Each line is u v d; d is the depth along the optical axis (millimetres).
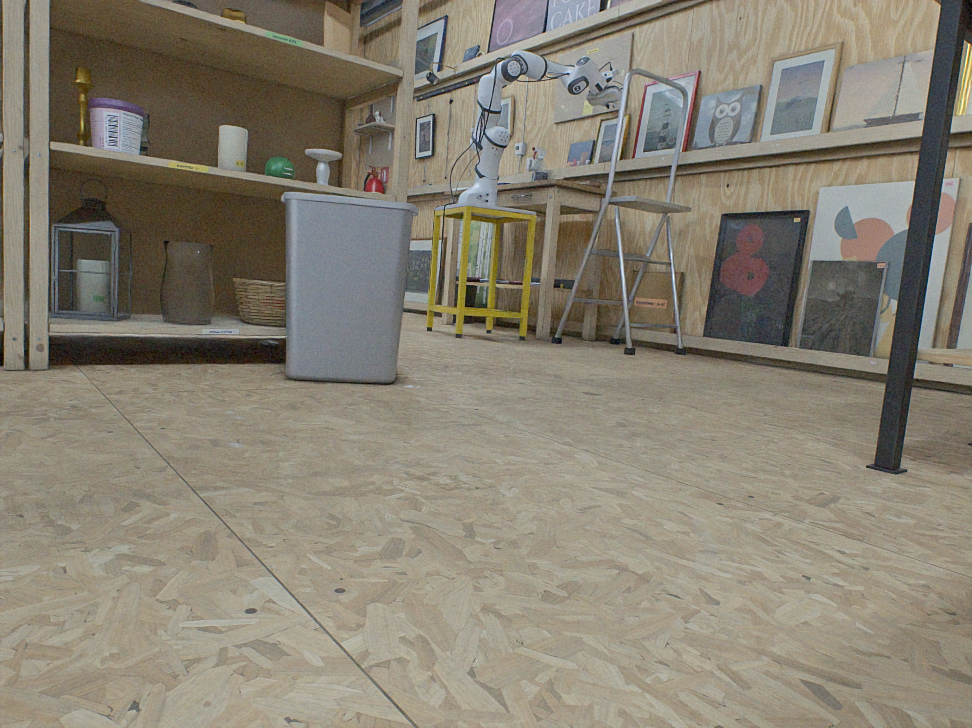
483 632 492
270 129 2039
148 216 1873
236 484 785
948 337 2420
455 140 4926
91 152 1448
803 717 419
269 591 530
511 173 4426
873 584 635
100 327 1503
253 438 1004
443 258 5029
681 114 3220
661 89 3453
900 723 420
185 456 883
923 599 609
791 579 632
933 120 1046
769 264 2990
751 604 572
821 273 2793
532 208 3775
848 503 900
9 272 1389
